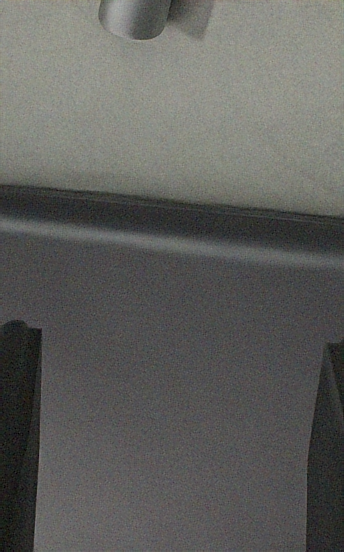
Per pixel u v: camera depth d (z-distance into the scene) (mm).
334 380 95
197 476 303
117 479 317
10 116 302
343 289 259
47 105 295
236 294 272
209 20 265
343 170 267
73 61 286
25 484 87
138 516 319
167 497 311
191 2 265
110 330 294
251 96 269
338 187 269
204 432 295
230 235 269
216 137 278
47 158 303
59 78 290
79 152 297
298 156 270
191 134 280
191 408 294
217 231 271
